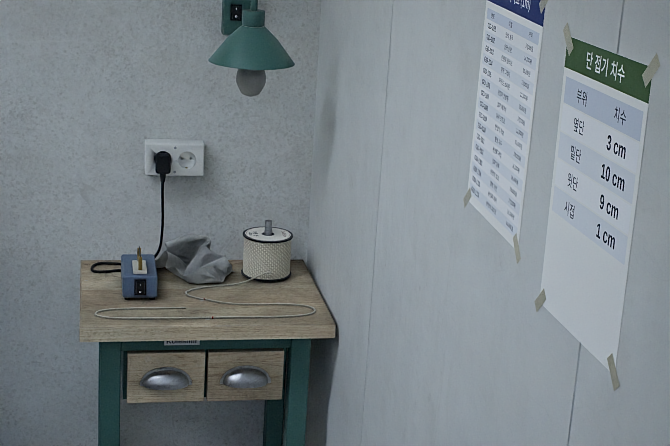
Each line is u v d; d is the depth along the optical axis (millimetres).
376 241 2176
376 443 2173
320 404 2693
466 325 1660
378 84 2164
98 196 2732
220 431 2956
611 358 1198
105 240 2764
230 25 2642
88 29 2621
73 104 2662
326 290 2629
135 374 2479
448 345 1742
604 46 1219
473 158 1629
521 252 1450
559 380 1333
